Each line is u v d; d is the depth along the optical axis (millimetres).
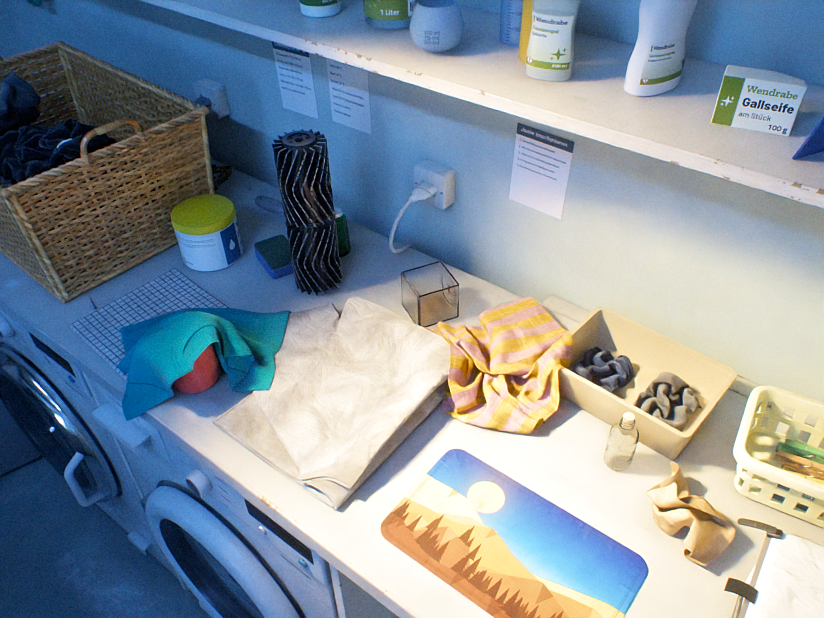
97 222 1302
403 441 1066
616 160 1088
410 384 1086
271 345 1209
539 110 831
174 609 1808
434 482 1007
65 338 1258
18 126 1577
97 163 1248
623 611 861
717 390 1095
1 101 1443
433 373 1094
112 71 1523
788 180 696
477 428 1082
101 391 1294
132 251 1394
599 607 865
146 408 1123
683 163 753
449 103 1235
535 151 1172
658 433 1010
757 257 1028
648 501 978
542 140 1152
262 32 1064
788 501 937
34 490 2093
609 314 1173
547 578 895
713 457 1032
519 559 915
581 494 989
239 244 1415
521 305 1254
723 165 727
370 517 968
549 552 922
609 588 883
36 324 1288
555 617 857
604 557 915
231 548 1218
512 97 854
